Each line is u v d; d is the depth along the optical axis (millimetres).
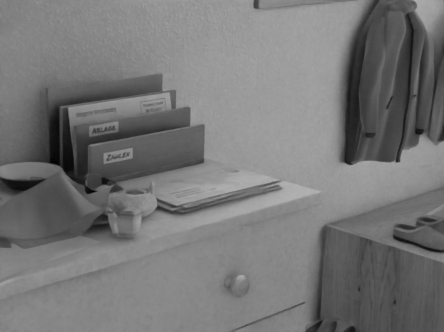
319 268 2381
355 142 2333
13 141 1700
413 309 2197
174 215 1499
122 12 1809
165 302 1452
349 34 2285
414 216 2421
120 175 1661
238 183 1620
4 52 1653
